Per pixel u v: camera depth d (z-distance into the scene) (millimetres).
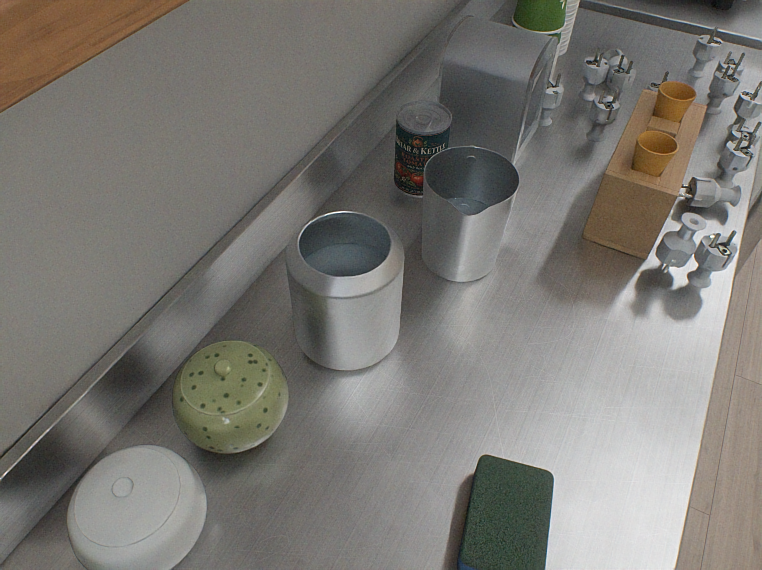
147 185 516
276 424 549
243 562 507
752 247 1422
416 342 657
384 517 534
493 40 778
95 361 538
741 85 1011
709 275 710
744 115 893
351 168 833
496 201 713
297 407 602
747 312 1871
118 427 576
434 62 968
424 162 767
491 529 497
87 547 450
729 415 1636
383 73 853
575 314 686
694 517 1455
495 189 706
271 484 551
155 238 550
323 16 663
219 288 645
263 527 526
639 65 1046
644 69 1038
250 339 655
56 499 534
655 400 616
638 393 621
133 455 488
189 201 574
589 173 852
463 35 787
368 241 632
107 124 455
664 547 522
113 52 436
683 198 821
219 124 572
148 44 462
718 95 927
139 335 557
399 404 607
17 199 411
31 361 473
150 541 452
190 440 539
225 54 544
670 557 516
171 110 509
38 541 515
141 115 482
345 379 625
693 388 626
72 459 534
